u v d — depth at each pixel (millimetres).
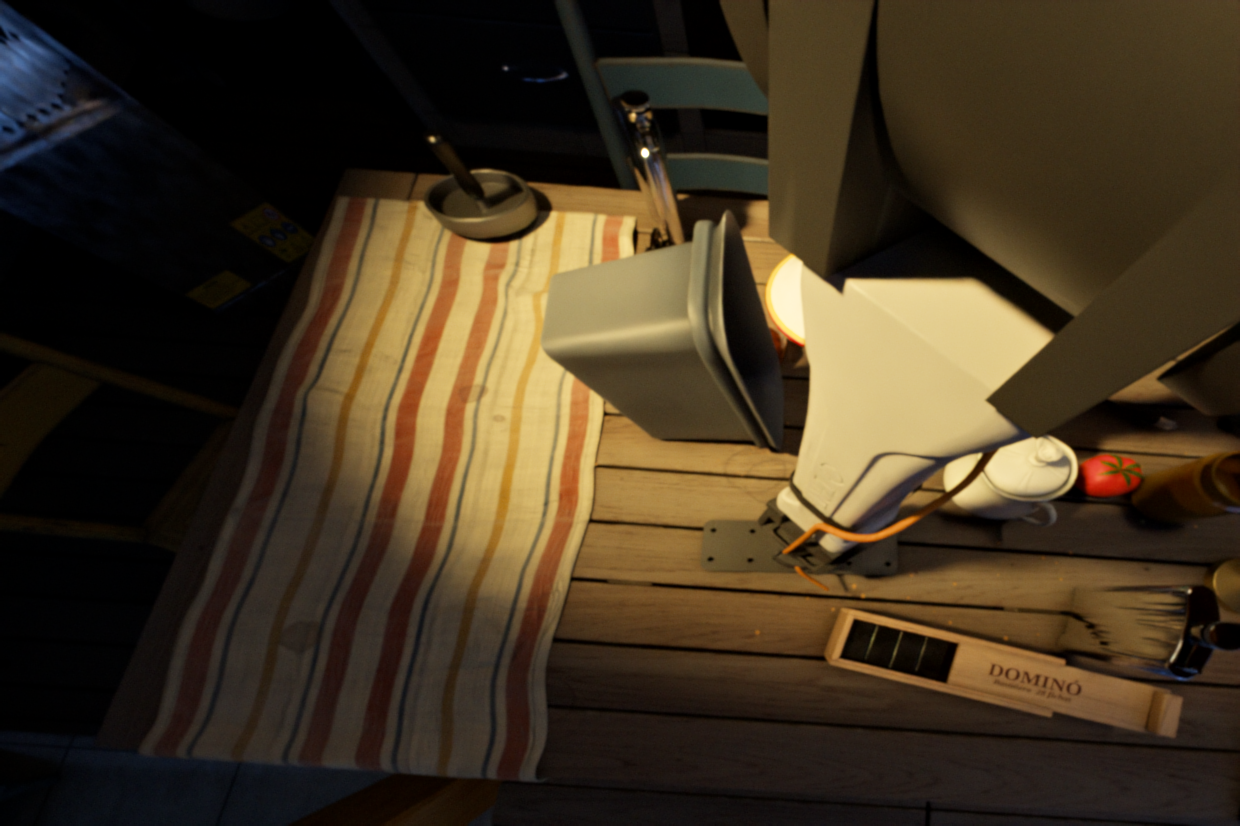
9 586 1090
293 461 409
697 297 224
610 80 559
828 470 141
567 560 396
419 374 432
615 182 1409
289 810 998
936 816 628
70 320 1251
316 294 448
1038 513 420
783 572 390
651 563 399
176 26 1305
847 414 101
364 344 438
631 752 364
